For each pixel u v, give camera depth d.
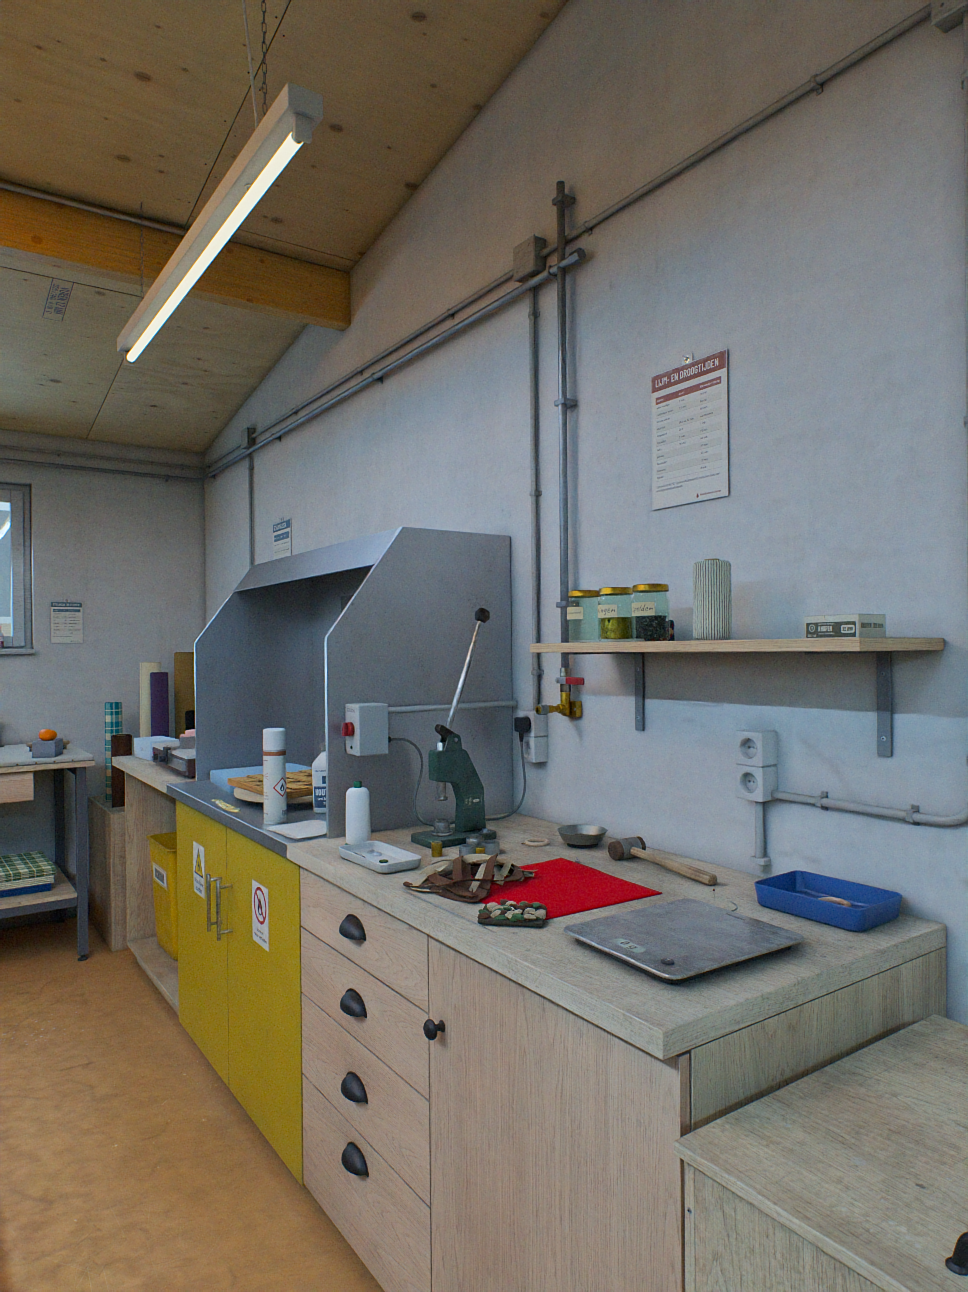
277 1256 1.873
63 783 4.219
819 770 1.538
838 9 1.491
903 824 1.409
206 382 3.863
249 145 1.722
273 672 3.076
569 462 2.107
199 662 2.925
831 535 1.513
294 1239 1.926
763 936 1.236
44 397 3.850
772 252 1.609
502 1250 1.307
